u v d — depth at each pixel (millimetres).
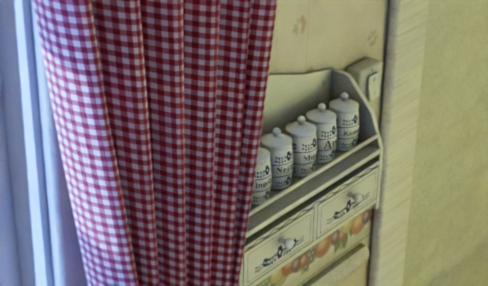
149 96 1188
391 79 1791
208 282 1331
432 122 2367
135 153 1164
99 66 1063
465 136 2525
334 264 1860
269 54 1297
